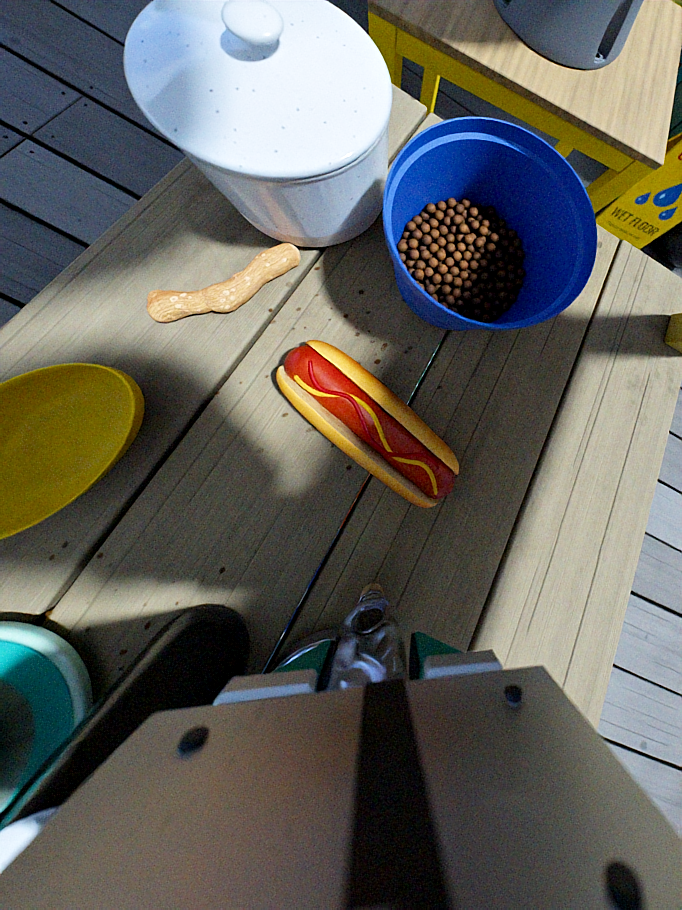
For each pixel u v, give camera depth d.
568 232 0.210
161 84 0.135
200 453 0.199
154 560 0.183
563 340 0.291
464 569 0.227
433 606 0.217
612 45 0.446
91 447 0.182
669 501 1.157
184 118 0.135
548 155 0.198
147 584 0.180
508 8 0.422
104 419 0.186
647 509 0.279
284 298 0.236
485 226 0.252
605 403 0.290
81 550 0.175
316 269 0.242
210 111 0.137
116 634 0.172
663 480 1.168
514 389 0.268
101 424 0.185
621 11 0.413
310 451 0.216
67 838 0.058
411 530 0.223
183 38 0.139
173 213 0.223
